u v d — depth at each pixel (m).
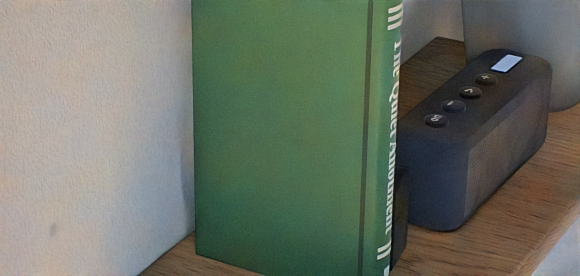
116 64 0.838
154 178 0.904
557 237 0.982
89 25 0.805
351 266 0.873
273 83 0.849
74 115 0.812
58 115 0.798
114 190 0.866
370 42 0.806
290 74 0.841
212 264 0.919
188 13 0.895
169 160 0.915
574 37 1.093
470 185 0.953
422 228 0.964
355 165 0.843
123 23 0.834
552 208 0.992
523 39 1.091
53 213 0.815
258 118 0.864
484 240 0.952
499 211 0.987
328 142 0.846
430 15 1.249
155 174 0.904
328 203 0.863
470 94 0.984
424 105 0.974
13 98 0.759
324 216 0.868
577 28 1.090
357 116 0.829
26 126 0.775
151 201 0.907
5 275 0.788
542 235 0.959
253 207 0.892
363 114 0.827
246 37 0.846
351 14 0.806
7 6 0.738
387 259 0.872
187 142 0.930
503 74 1.022
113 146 0.854
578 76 1.118
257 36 0.842
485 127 0.956
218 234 0.914
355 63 0.817
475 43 1.122
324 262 0.881
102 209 0.859
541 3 1.072
